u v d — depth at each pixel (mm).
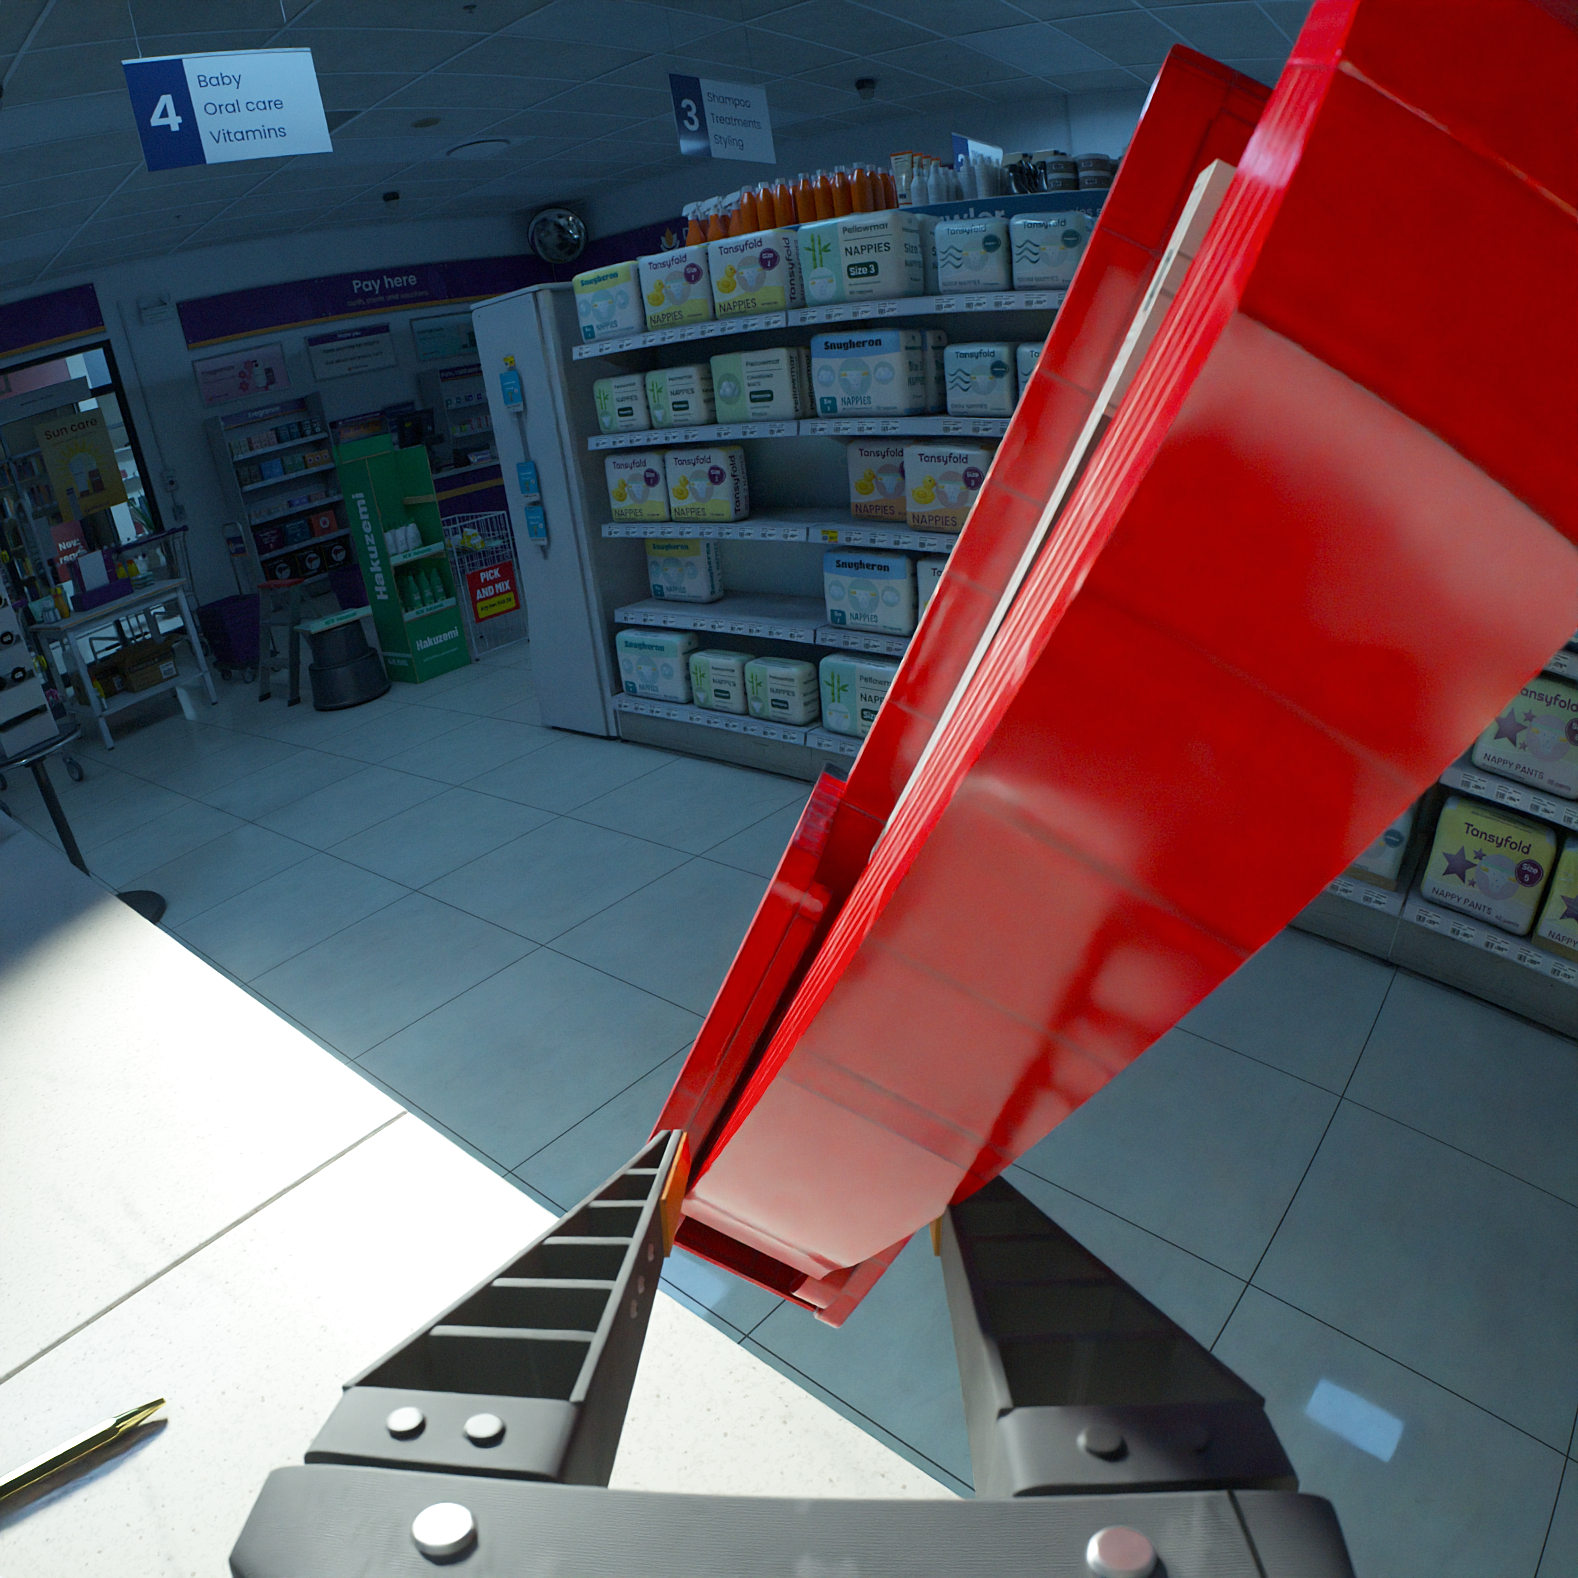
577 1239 151
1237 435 52
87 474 6919
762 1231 199
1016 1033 110
